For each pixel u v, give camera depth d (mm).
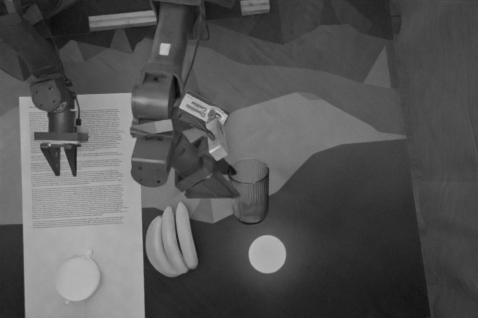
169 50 785
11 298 1244
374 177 1272
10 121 1262
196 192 864
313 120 1275
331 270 1260
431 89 1131
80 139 1091
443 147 1106
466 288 1064
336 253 1262
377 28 1288
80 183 1258
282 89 1277
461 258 1065
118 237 1254
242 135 1270
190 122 1221
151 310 1248
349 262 1261
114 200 1258
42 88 1006
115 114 1267
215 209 1261
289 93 1277
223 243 1258
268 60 1280
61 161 1260
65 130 1085
